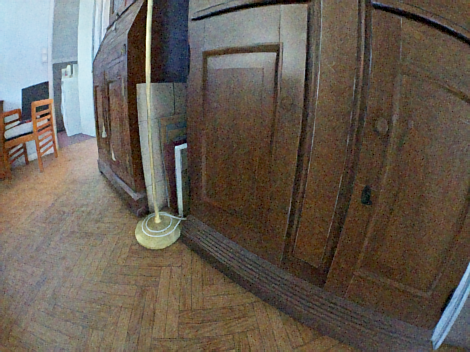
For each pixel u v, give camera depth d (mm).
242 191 558
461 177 181
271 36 399
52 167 1373
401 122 270
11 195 816
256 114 475
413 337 280
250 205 551
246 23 428
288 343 449
